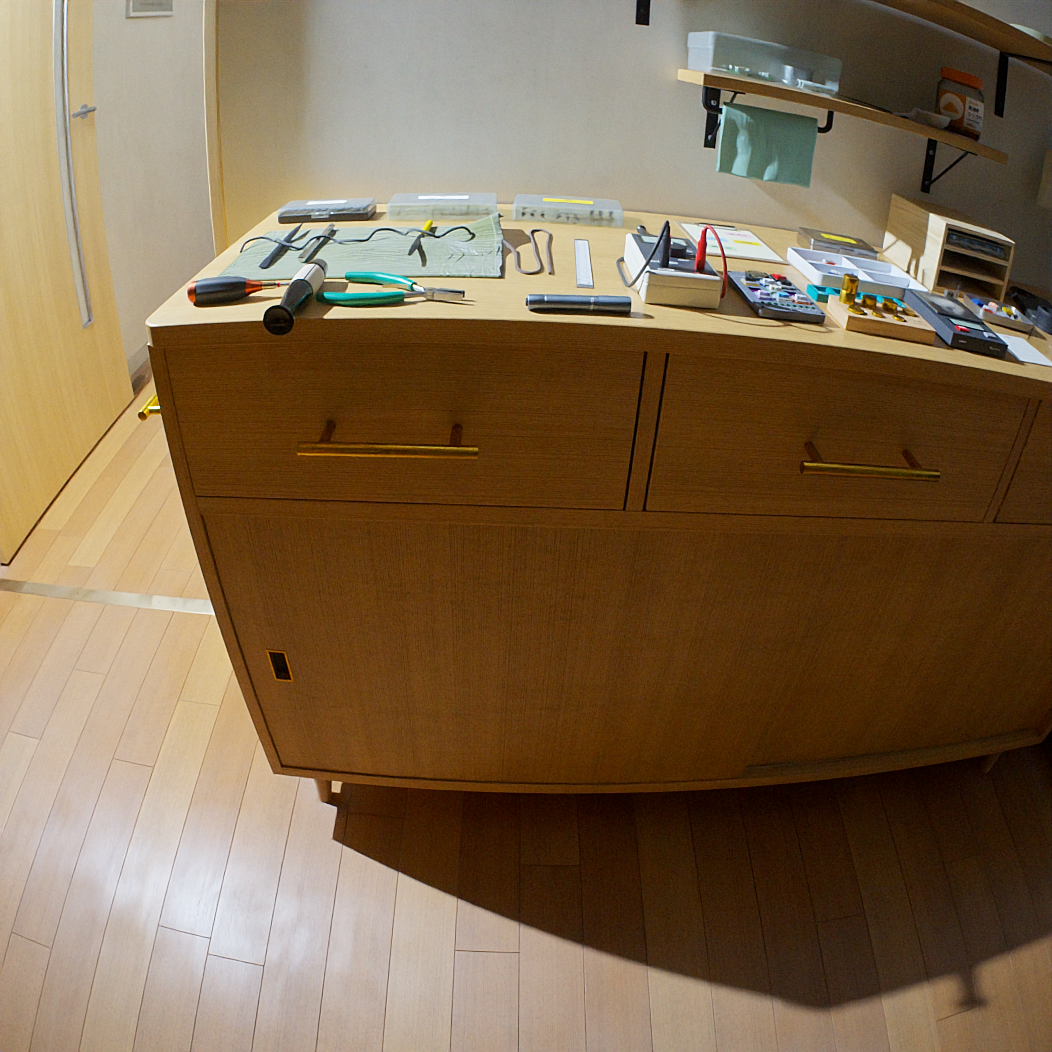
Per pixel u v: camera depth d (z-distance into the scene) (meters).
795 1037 0.726
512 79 0.786
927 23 0.680
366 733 0.881
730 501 0.658
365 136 0.828
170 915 0.847
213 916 0.861
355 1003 0.781
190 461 0.635
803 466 0.586
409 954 0.854
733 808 1.066
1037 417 0.591
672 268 0.583
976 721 0.938
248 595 0.742
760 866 0.974
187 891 0.887
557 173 0.862
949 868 0.923
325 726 0.875
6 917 0.758
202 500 0.664
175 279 2.524
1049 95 0.702
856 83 0.755
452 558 0.707
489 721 0.859
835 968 0.811
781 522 0.675
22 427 1.474
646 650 0.783
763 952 0.850
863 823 1.021
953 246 0.704
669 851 1.005
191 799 1.025
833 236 0.800
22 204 1.315
